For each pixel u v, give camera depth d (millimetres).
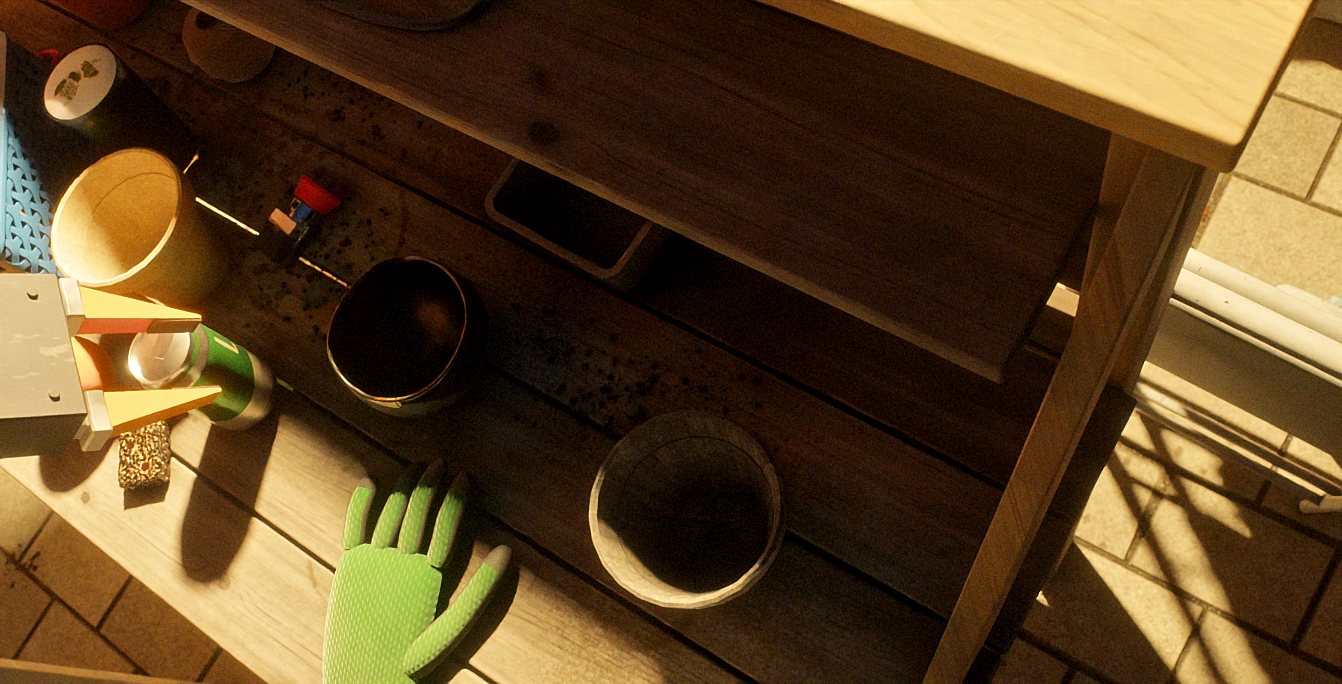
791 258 606
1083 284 673
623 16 688
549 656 822
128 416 688
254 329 984
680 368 874
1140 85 462
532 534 857
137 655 1931
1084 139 589
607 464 747
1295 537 1553
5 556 2072
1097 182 579
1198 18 466
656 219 647
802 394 843
